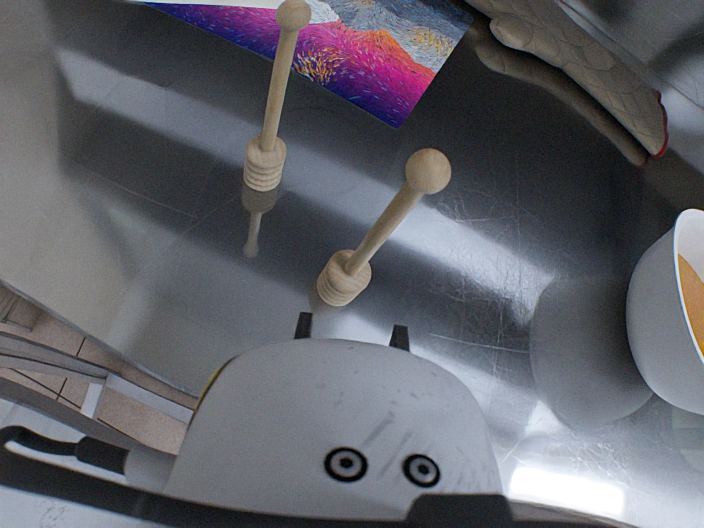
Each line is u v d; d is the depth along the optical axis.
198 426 0.072
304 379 0.075
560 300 0.240
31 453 0.137
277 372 0.078
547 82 0.340
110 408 0.859
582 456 0.206
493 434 0.194
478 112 0.280
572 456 0.203
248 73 0.229
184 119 0.204
